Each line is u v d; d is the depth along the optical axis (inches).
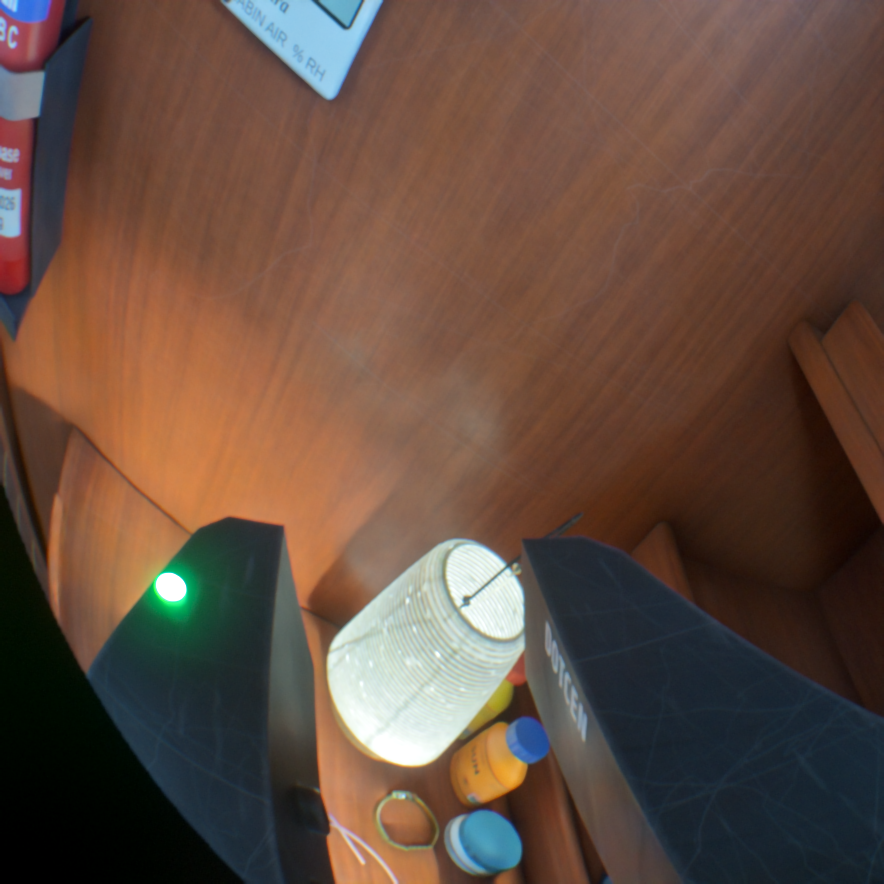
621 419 17.01
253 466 14.07
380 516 15.95
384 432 14.96
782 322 17.47
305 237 12.58
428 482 15.96
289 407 13.83
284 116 11.57
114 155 10.06
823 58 14.98
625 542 19.08
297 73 10.83
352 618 17.36
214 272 12.00
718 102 14.56
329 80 11.03
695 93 14.31
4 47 5.12
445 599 12.90
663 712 2.27
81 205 9.89
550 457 16.81
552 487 17.26
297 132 11.78
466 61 12.53
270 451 14.09
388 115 12.36
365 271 13.32
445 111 12.74
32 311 9.56
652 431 17.51
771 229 16.22
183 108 10.58
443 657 12.49
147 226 10.94
